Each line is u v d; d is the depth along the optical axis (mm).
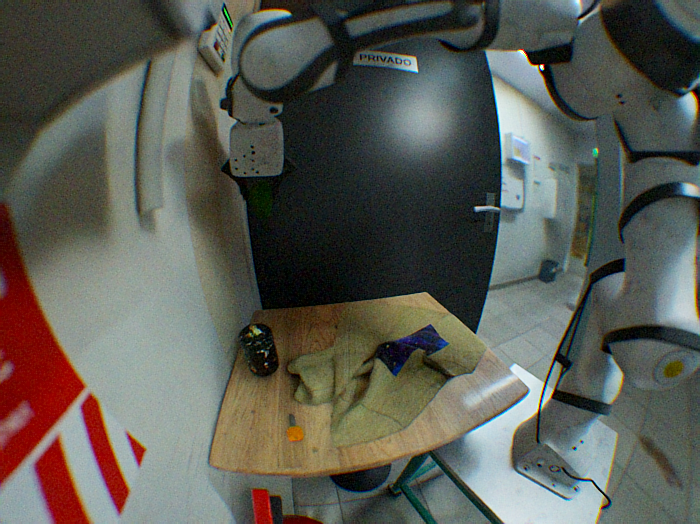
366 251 686
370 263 701
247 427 238
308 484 550
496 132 573
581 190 3848
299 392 310
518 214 1950
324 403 299
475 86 510
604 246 617
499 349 1264
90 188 79
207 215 352
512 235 2019
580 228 4169
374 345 418
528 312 1644
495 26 79
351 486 542
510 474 175
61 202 50
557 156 1827
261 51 113
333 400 305
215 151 363
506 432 270
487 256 732
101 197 96
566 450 121
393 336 463
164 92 119
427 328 458
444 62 477
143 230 169
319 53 124
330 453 211
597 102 72
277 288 703
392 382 335
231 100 224
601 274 167
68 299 59
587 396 124
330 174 600
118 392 89
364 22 97
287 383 337
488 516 123
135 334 139
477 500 157
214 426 240
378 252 691
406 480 410
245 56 117
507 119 1556
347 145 575
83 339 68
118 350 107
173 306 225
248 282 611
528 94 1408
